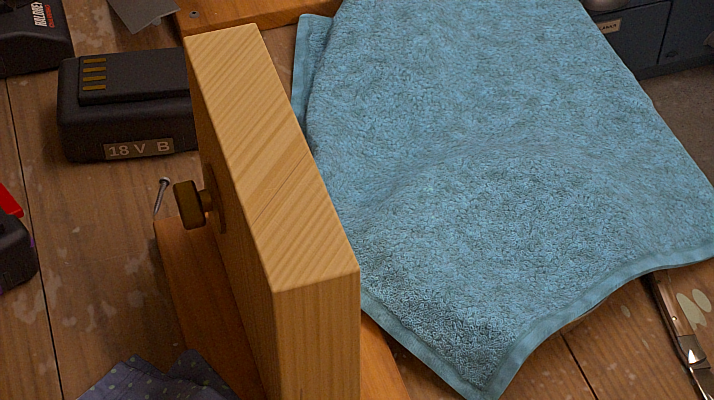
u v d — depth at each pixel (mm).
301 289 547
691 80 2268
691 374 719
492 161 785
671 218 782
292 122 621
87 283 771
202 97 637
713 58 2289
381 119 863
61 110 821
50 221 809
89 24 959
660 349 736
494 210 763
